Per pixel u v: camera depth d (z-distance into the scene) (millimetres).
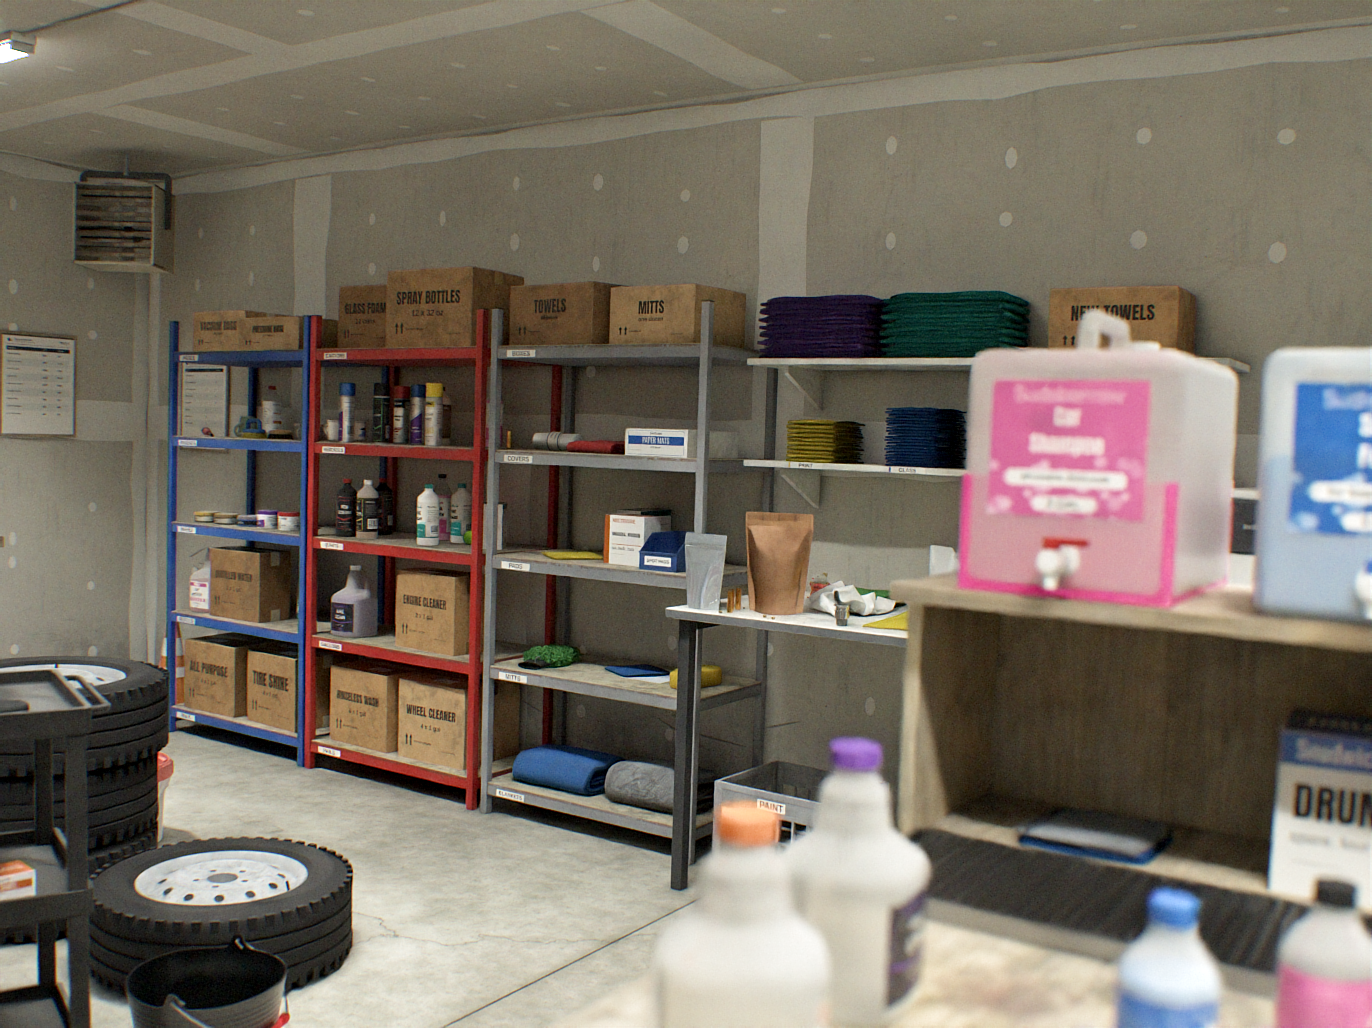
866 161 4317
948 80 4148
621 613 4938
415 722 4998
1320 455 1321
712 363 4519
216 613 5628
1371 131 3479
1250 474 3689
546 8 3654
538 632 5166
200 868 3431
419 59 4203
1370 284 3497
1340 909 999
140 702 3538
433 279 4864
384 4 3653
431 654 4886
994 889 1396
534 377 5134
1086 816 1706
